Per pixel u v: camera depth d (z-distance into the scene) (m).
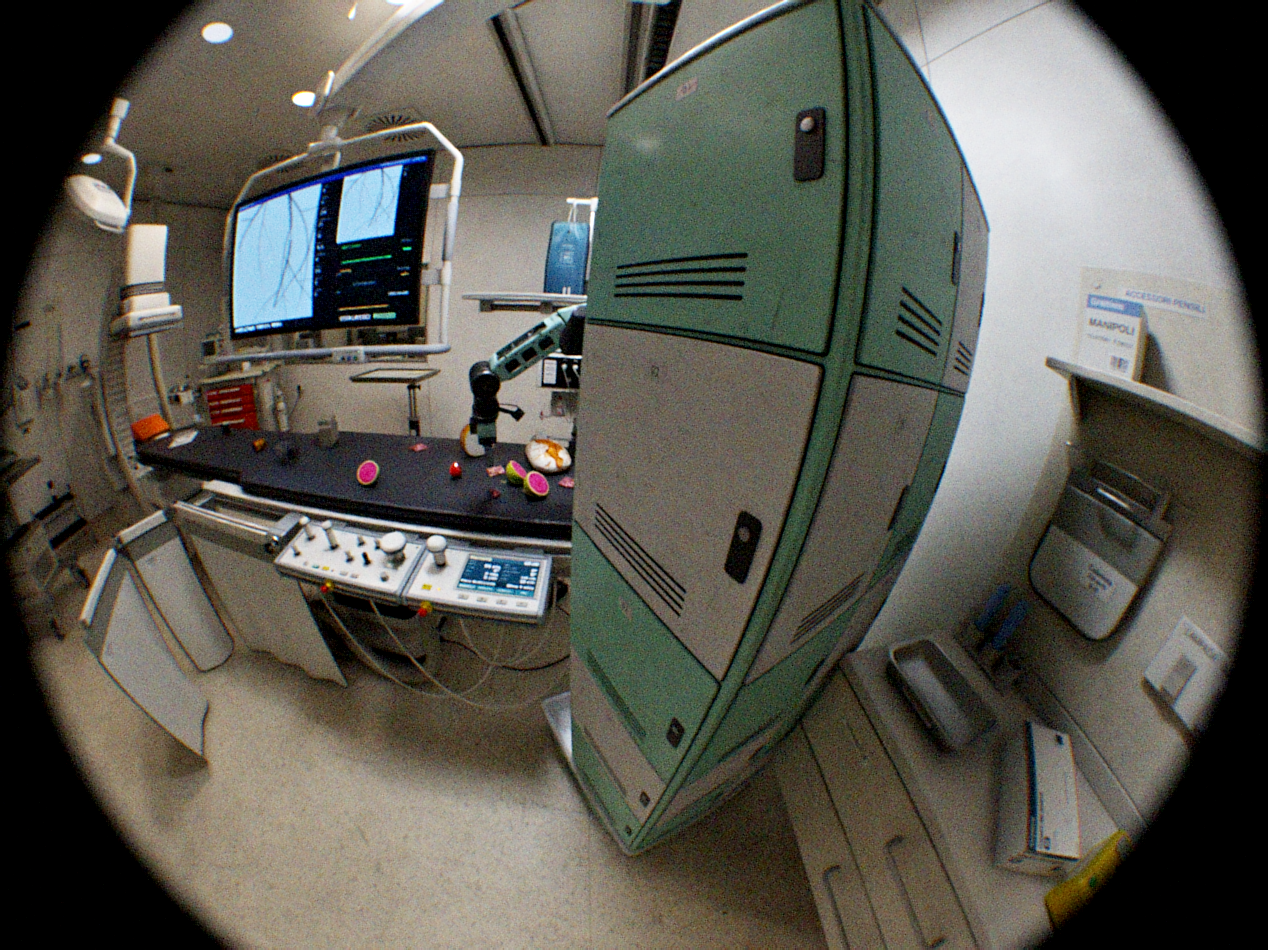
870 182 0.152
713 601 0.309
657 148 0.294
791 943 0.369
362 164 0.978
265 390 2.456
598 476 0.480
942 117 0.182
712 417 0.290
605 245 0.404
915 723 0.380
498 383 0.802
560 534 0.977
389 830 0.610
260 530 0.772
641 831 0.543
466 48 1.030
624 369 0.397
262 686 0.870
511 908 0.488
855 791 0.389
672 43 1.016
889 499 0.331
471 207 2.539
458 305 2.861
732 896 0.564
